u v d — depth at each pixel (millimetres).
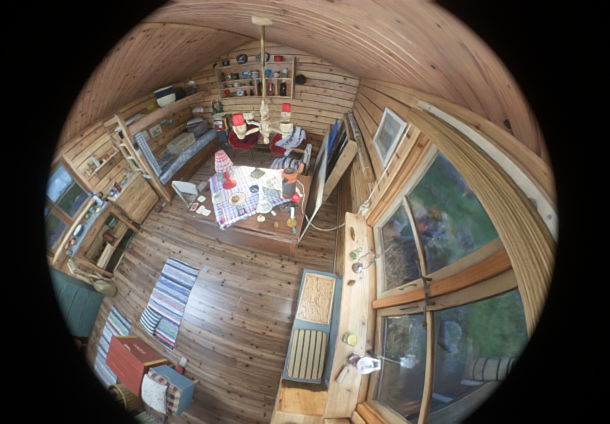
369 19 145
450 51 91
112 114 895
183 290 1408
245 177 1533
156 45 466
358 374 512
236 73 1818
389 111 785
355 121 1815
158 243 1700
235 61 1697
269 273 1689
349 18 177
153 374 563
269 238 1177
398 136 684
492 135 165
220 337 1196
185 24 419
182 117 2374
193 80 1931
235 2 180
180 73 1434
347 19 187
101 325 750
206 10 226
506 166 125
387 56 318
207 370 950
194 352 1033
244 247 1849
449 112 309
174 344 1022
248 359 1107
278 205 1336
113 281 1183
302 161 1675
